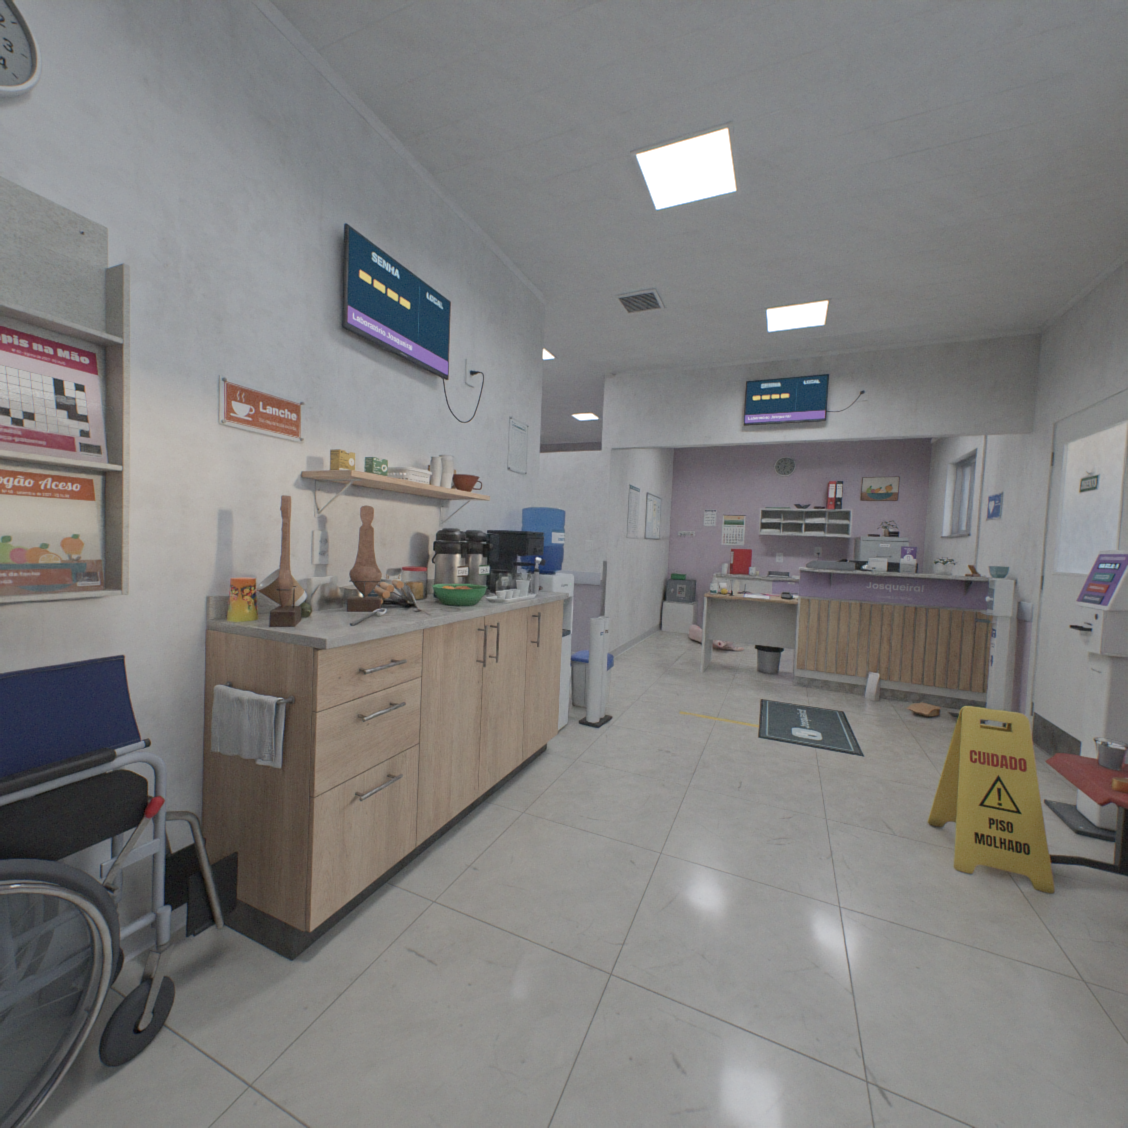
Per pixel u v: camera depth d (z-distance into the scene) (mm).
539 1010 1271
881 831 2162
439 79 1801
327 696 1361
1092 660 2329
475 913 1585
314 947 1434
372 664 1503
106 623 1296
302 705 1351
